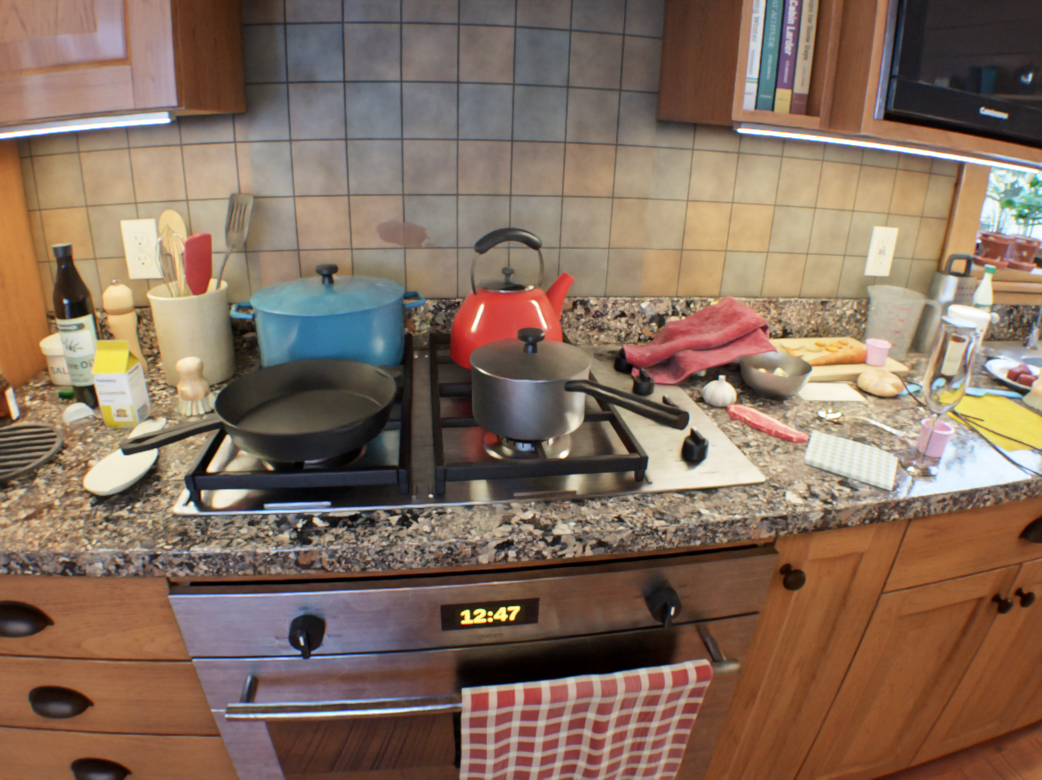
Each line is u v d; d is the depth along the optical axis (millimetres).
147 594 655
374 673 725
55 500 675
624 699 723
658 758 792
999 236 1367
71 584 635
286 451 689
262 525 665
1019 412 1011
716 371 1153
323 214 1097
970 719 1114
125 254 1062
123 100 685
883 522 760
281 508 688
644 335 1285
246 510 680
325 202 1089
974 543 854
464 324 986
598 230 1190
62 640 666
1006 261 1411
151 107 695
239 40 935
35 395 948
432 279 1179
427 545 655
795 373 1073
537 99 1074
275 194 1069
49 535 613
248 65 973
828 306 1327
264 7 939
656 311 1267
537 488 751
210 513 672
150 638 682
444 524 685
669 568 726
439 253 1161
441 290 1191
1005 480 788
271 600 656
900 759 1116
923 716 1054
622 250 1214
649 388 1018
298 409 827
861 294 1341
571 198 1157
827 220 1254
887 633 903
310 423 790
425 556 661
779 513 720
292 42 970
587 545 689
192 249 897
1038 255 1539
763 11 809
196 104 762
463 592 691
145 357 1130
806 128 872
